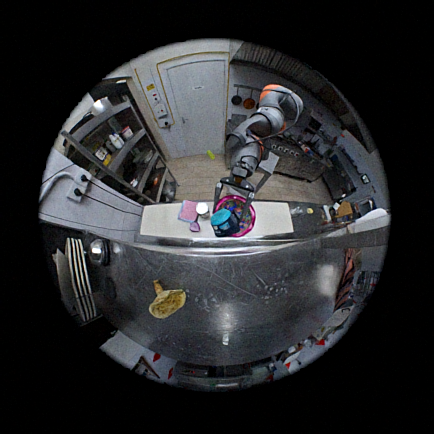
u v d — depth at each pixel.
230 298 0.104
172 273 0.118
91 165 0.216
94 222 0.225
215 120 1.130
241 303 0.099
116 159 0.340
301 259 0.113
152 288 0.107
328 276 0.083
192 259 0.125
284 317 0.074
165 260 0.124
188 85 0.417
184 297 0.101
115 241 0.132
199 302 0.102
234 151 0.263
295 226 0.557
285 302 0.088
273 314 0.083
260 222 0.579
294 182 1.734
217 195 0.295
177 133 1.333
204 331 0.078
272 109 0.138
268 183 1.705
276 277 0.109
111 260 0.116
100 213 0.271
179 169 1.880
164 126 1.063
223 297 0.105
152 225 0.592
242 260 0.123
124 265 0.116
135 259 0.122
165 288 0.109
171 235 0.568
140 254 0.126
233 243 0.546
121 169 0.652
